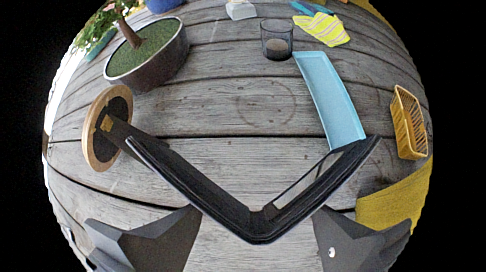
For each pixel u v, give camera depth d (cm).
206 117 38.8
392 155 29.6
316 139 33.9
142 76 36.4
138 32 43.3
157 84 41.6
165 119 40.3
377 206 19.8
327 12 47.0
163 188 34.5
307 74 39.0
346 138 32.4
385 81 36.5
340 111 34.7
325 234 8.8
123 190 35.5
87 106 50.1
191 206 10.8
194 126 38.5
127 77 34.5
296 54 40.6
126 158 38.3
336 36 43.4
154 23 44.0
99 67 59.7
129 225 32.4
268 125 36.3
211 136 38.7
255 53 44.1
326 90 36.9
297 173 32.2
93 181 37.7
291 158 33.3
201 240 30.0
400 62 39.1
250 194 32.1
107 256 5.0
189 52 48.0
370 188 28.5
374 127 32.7
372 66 38.9
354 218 27.2
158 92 43.9
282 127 35.7
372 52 41.2
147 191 34.7
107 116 24.8
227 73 42.5
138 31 44.0
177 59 40.8
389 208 16.0
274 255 27.5
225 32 49.6
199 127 38.2
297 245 27.5
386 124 32.3
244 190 32.5
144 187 35.1
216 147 36.1
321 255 8.7
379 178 28.7
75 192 37.6
